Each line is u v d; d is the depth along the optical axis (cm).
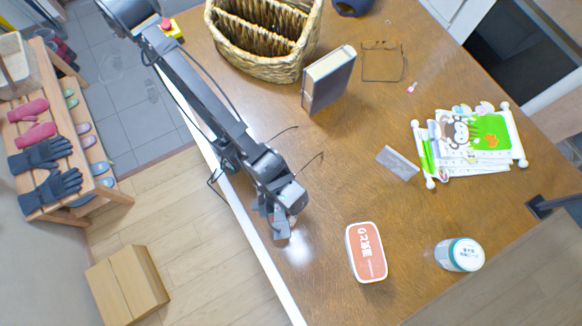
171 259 168.4
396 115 101.8
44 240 140.3
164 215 176.3
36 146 140.3
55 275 135.9
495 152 96.4
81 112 182.7
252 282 164.8
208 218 175.9
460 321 159.2
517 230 89.6
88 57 211.8
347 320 81.5
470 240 78.2
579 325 159.0
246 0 95.7
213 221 175.4
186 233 173.1
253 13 101.0
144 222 174.9
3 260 114.8
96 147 175.4
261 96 103.8
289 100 103.4
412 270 85.7
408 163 86.1
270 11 94.6
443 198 92.6
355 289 84.0
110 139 191.7
